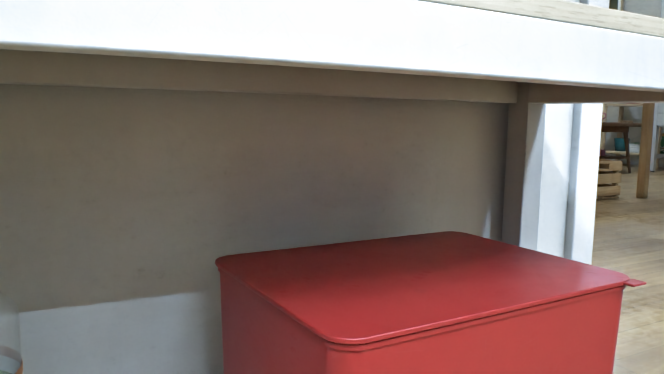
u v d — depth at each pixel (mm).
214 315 568
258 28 227
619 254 1803
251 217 575
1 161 464
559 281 444
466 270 472
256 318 423
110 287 517
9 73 439
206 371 570
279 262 486
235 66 524
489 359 384
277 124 578
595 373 451
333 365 331
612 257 1761
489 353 383
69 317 503
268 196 582
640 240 2024
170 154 530
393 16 256
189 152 538
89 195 500
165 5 209
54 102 479
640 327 1158
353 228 634
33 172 477
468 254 528
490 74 287
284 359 385
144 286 531
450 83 645
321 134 603
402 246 556
